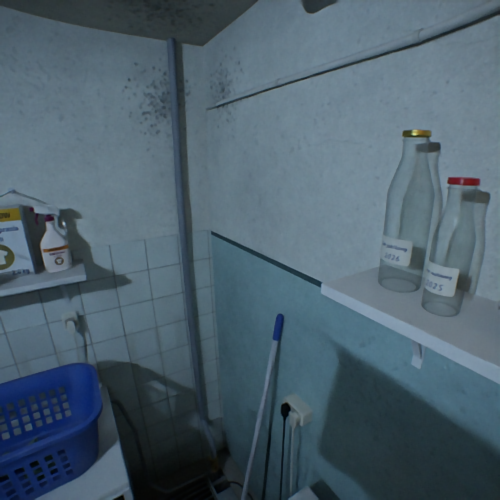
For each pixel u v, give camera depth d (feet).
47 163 3.527
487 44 1.438
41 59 3.229
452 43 1.558
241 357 4.815
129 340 4.694
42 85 3.293
